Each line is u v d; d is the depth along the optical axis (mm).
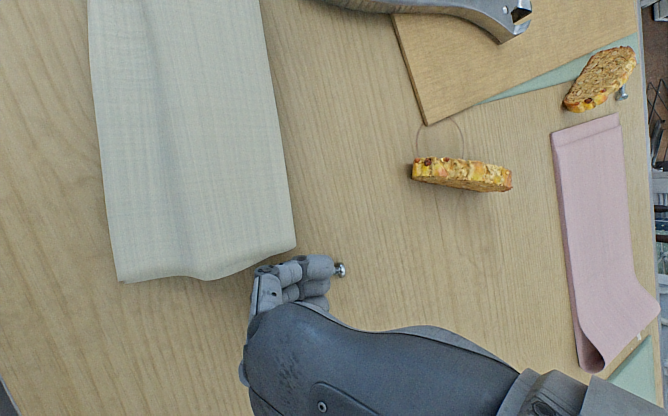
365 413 67
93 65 122
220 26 120
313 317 89
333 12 193
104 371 148
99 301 145
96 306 145
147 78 128
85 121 140
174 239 131
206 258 126
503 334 287
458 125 247
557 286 325
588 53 329
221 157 128
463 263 258
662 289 931
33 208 133
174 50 112
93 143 142
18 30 128
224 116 125
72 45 136
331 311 203
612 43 351
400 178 223
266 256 148
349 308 209
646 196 414
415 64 219
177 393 163
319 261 150
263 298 110
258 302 107
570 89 314
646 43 2004
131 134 127
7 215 130
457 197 251
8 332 132
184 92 115
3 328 131
